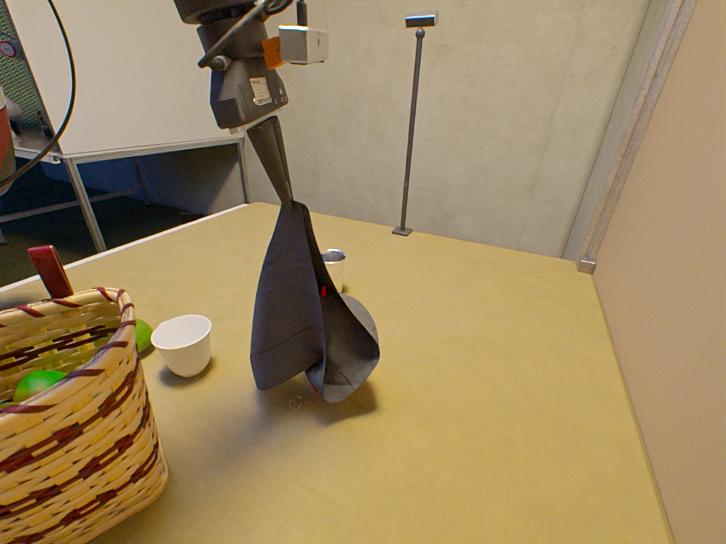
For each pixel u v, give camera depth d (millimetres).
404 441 473
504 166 2034
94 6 1693
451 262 996
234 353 623
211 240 1092
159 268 911
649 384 506
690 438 389
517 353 645
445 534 373
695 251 473
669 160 632
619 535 377
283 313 451
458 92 1984
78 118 1739
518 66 1805
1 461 252
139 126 2015
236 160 2990
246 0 277
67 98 1680
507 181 2060
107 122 1860
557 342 678
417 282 882
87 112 1768
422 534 373
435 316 747
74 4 1623
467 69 1916
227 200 3252
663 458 429
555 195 1974
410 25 922
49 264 342
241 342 651
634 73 1435
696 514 351
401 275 914
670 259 536
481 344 666
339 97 2325
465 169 2142
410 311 762
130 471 350
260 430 482
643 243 656
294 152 2677
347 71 2227
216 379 565
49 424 262
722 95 504
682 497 378
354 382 487
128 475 350
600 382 584
